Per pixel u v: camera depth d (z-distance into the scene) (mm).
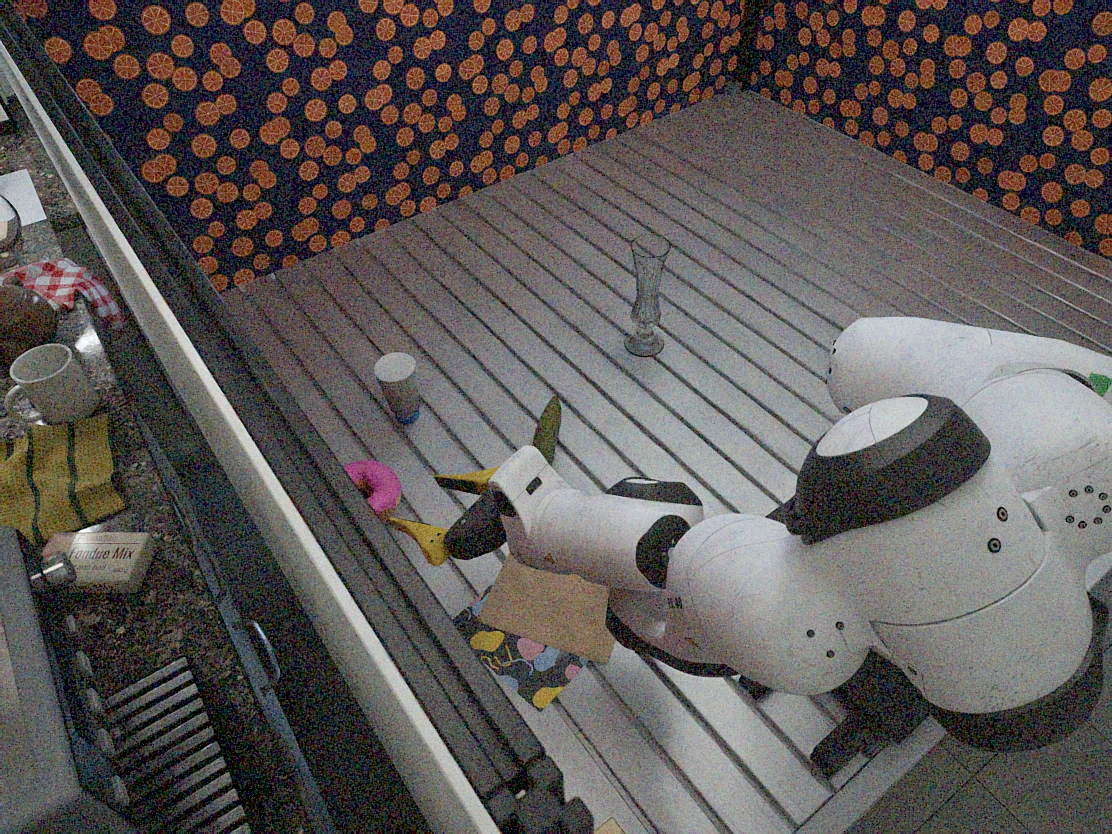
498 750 307
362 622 338
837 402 755
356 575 355
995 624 423
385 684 335
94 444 1145
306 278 1495
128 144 1229
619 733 895
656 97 1849
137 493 1085
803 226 1571
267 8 1235
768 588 491
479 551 857
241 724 811
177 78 1216
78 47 1117
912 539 427
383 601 345
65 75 1127
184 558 1010
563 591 1019
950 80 1560
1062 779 1658
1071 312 1372
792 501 510
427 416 1241
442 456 1183
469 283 1471
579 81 1686
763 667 491
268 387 439
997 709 440
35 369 1166
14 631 574
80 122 666
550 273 1497
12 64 749
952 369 629
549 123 1703
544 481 810
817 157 1752
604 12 1622
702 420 1220
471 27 1463
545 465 815
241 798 747
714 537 576
